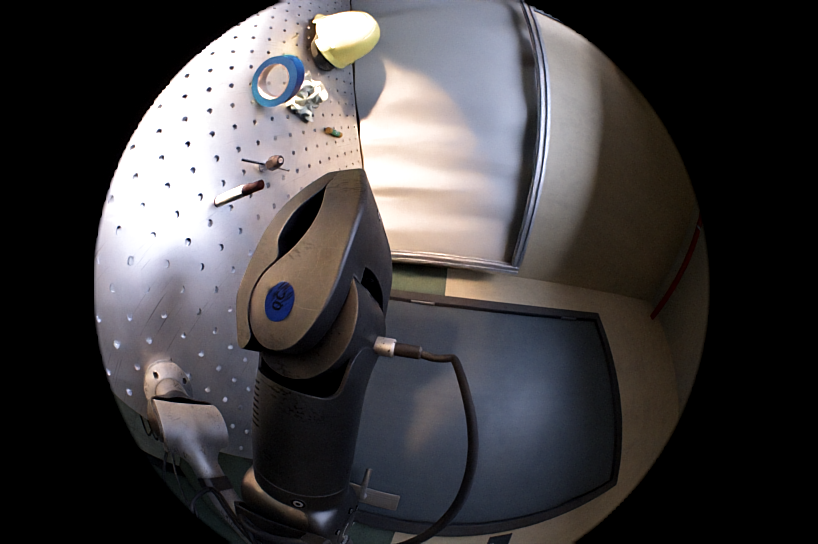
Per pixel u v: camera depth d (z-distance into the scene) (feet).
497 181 2.126
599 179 1.606
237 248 0.895
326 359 0.246
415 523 0.892
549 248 2.801
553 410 1.626
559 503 0.598
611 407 1.259
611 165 1.315
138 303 0.244
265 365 0.303
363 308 0.290
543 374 2.017
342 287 0.256
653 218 1.233
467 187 2.266
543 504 0.706
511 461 1.319
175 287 0.487
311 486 0.175
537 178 1.752
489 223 2.566
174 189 0.363
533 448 1.355
